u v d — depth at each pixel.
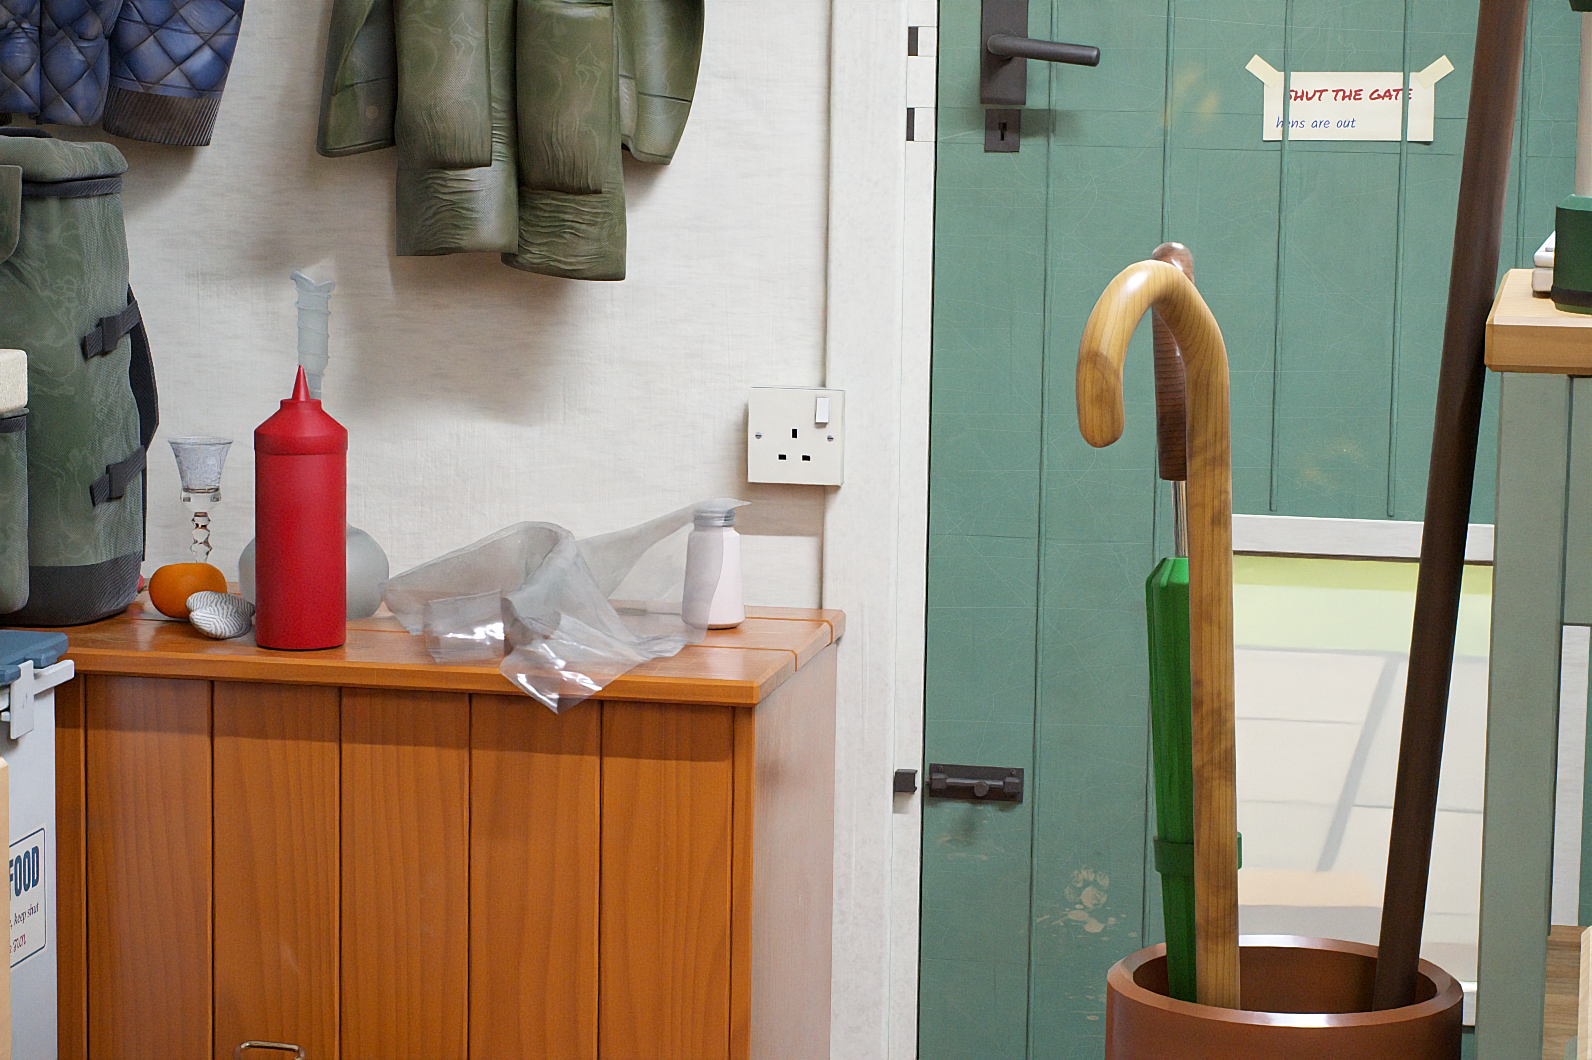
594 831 3.480
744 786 3.449
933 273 3.780
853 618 3.803
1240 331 3.720
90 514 3.615
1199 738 2.178
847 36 3.734
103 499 3.626
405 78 3.700
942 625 3.808
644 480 3.845
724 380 3.818
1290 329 3.711
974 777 3.819
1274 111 3.687
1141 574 3.766
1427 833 2.233
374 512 3.900
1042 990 3.835
